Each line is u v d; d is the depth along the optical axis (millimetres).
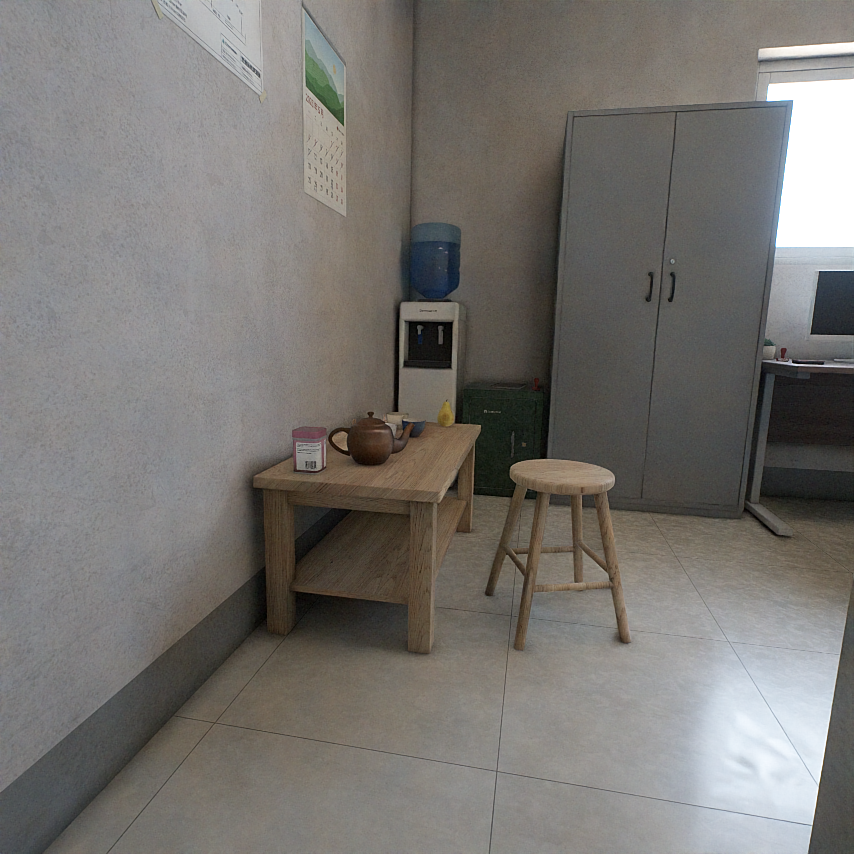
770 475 2924
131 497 1029
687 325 2452
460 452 1770
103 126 917
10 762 811
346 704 1237
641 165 2385
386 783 1024
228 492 1360
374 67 2301
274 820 942
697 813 974
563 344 2570
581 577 1786
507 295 3037
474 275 3055
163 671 1149
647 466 2585
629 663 1414
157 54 1033
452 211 3022
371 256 2400
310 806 971
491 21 2831
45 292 826
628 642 1505
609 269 2478
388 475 1472
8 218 763
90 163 895
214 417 1283
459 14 2855
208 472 1271
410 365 2840
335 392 2055
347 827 932
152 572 1098
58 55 826
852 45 2576
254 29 1361
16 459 794
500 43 2839
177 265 1123
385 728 1165
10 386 779
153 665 1117
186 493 1194
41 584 847
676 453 2550
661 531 2372
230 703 1232
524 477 1491
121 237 970
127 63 962
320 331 1882
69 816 925
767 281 2363
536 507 1476
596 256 2480
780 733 1176
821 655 1469
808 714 1237
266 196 1467
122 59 950
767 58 2713
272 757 1080
